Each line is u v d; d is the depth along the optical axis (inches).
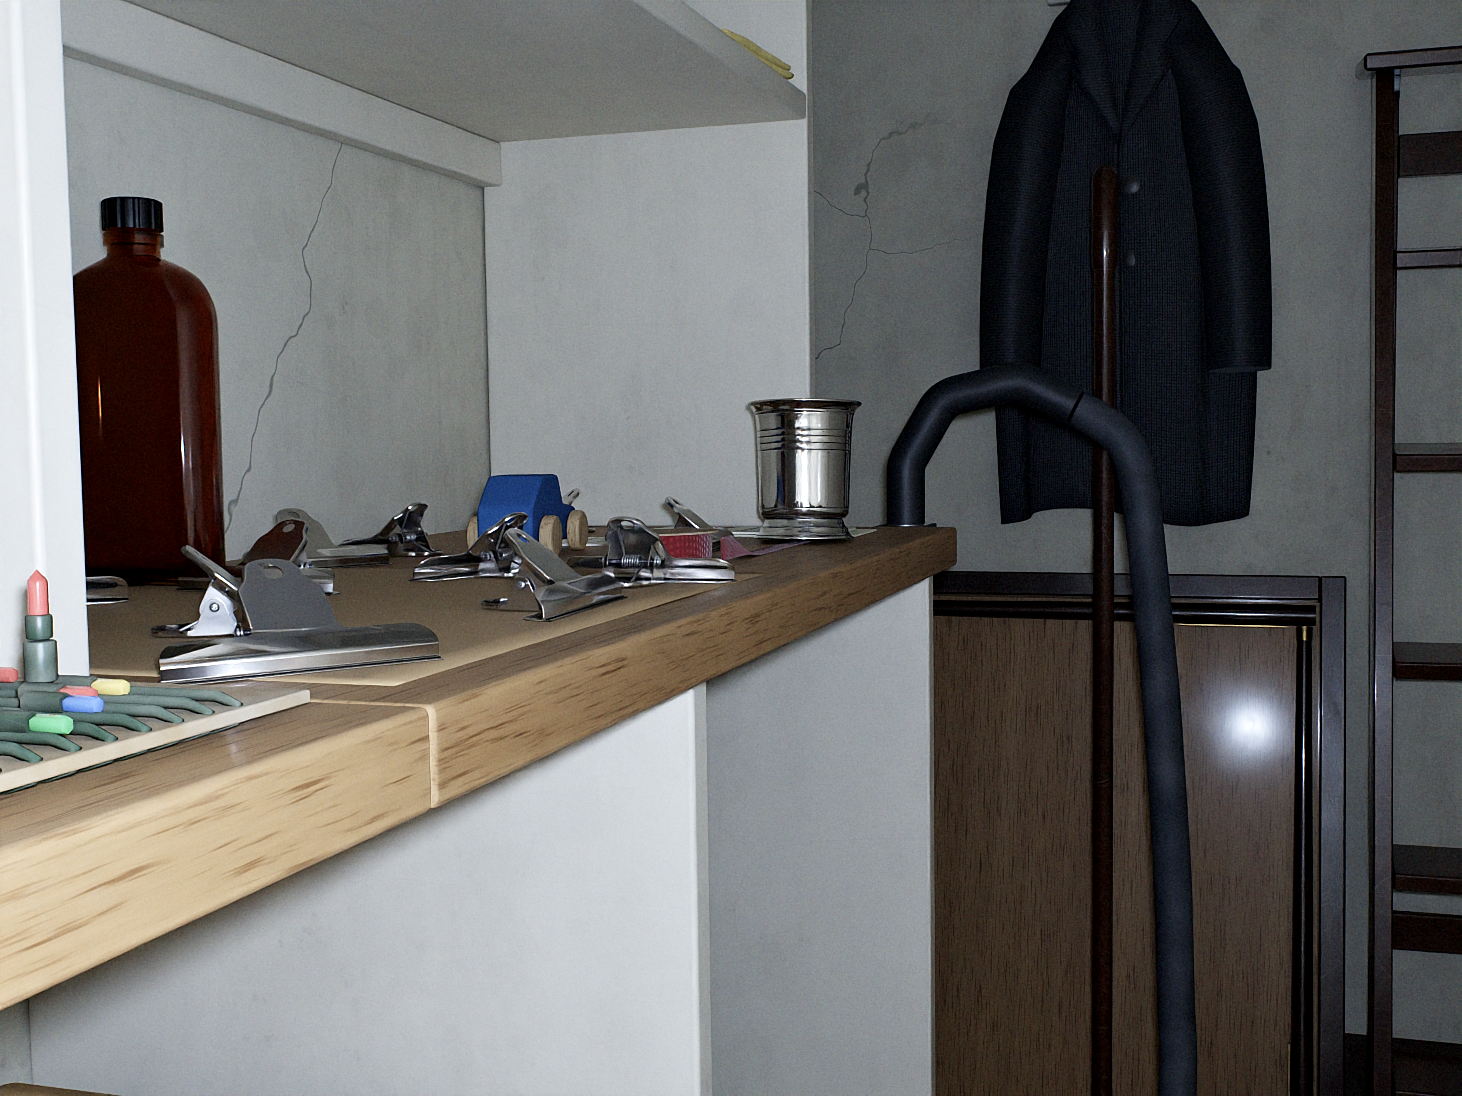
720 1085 55.35
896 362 84.36
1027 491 80.76
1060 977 79.76
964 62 82.15
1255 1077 76.53
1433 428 76.64
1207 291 75.07
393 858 32.02
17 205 19.40
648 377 54.27
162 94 39.37
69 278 20.11
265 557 32.99
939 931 81.81
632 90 47.20
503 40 41.06
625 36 40.82
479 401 55.75
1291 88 77.47
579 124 52.23
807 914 53.93
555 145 54.69
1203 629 79.51
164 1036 34.05
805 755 53.54
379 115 47.51
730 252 53.07
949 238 83.04
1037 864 80.70
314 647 21.46
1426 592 77.26
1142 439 55.62
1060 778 80.82
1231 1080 76.83
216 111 41.43
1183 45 74.95
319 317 46.11
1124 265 76.83
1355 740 78.74
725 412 53.53
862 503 85.48
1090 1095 78.71
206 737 16.81
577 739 22.74
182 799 14.29
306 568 32.35
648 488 54.56
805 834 53.74
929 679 52.15
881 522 85.23
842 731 53.09
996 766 81.86
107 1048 34.54
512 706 20.68
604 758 30.45
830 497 45.02
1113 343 65.83
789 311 52.60
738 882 54.60
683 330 53.77
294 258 44.87
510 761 20.64
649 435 54.41
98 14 35.90
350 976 32.53
